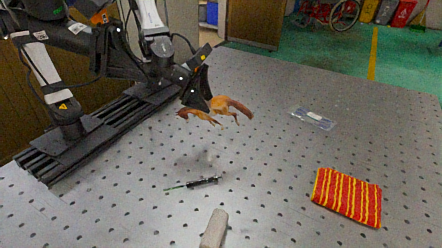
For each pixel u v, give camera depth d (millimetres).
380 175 765
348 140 899
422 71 3249
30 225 595
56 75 674
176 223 612
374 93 1197
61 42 425
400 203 683
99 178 718
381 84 1279
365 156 832
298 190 707
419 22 4867
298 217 637
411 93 1210
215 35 4202
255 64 1436
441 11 4822
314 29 4714
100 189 687
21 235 575
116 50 440
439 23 4929
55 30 415
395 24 5016
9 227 589
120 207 643
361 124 983
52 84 662
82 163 756
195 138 879
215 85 1209
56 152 721
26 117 1671
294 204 669
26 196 661
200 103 685
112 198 665
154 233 595
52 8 384
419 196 705
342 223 627
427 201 691
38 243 561
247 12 3568
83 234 582
